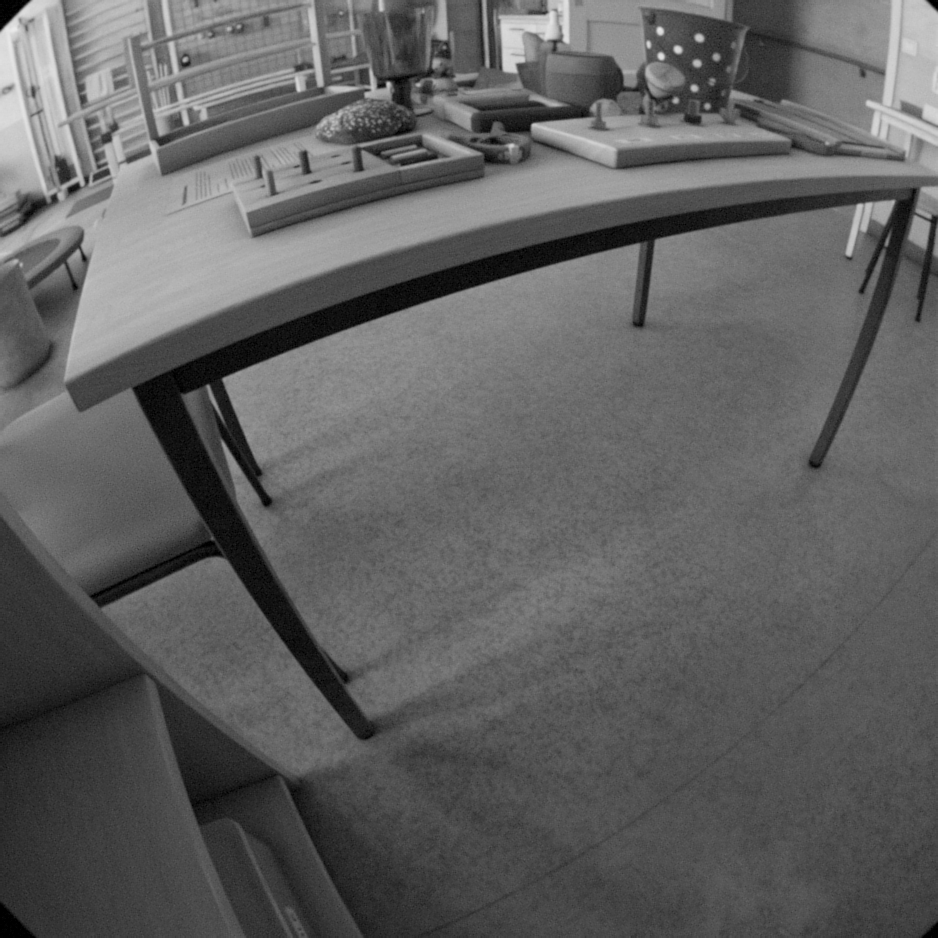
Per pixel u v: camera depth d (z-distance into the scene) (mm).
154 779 355
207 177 516
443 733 825
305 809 732
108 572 528
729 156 481
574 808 727
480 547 1074
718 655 883
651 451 1226
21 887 253
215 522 413
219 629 960
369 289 328
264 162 523
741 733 779
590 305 1660
